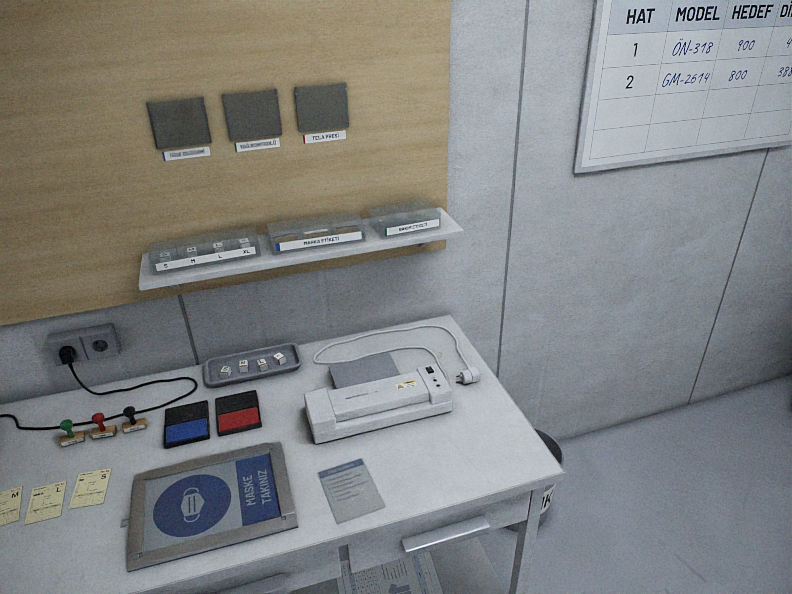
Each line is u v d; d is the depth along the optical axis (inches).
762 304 94.99
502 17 57.80
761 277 91.34
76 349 60.01
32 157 50.44
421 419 58.12
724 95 70.31
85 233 55.22
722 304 91.63
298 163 58.30
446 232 60.14
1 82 46.85
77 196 53.30
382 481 51.56
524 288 76.90
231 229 59.62
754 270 89.91
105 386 63.49
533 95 63.20
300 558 47.32
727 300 91.52
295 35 52.18
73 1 45.64
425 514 48.66
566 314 81.78
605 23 60.80
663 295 86.13
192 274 53.85
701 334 93.82
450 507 49.23
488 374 63.82
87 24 46.75
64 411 60.13
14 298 56.17
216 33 50.11
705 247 83.76
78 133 50.66
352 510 48.88
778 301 96.00
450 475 51.95
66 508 49.53
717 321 93.43
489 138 64.22
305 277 65.94
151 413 59.67
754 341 99.61
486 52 59.15
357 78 55.84
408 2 53.70
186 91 51.72
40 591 42.92
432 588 66.56
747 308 94.24
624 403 96.68
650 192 75.28
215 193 57.23
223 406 60.21
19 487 51.47
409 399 56.86
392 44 55.21
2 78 46.73
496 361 82.19
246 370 64.80
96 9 46.42
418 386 57.92
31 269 55.30
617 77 64.52
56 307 57.97
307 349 68.50
